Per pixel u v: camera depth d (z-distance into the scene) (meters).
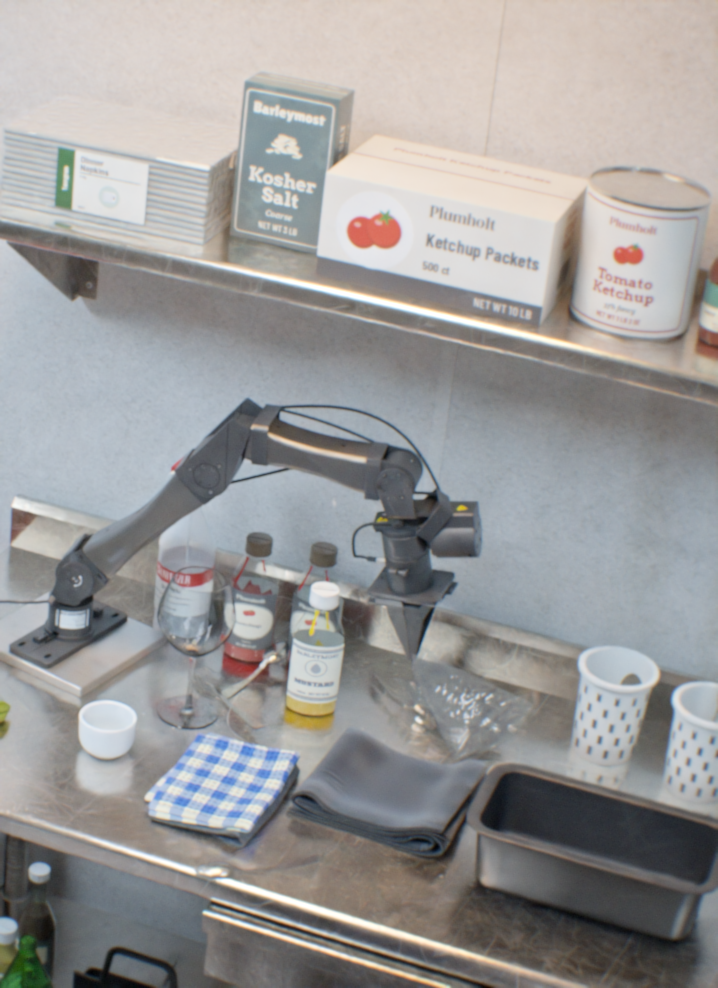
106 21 2.928
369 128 2.844
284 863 2.618
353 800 2.740
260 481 3.139
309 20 2.812
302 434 2.814
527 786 2.688
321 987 2.622
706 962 2.513
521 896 2.598
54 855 3.598
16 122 2.809
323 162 2.701
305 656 2.900
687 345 2.593
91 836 2.654
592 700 2.849
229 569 3.170
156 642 3.060
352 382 3.013
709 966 2.506
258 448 2.801
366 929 2.539
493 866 2.589
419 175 2.646
